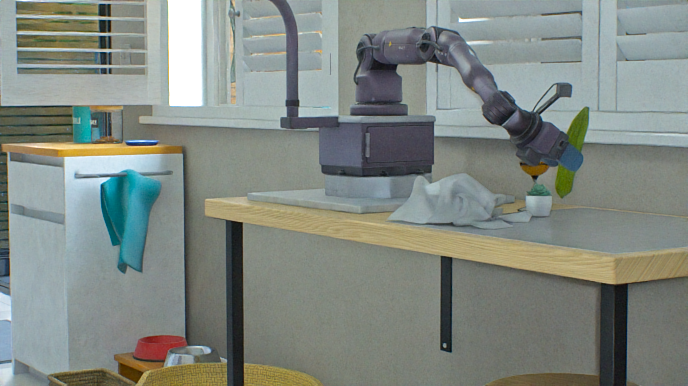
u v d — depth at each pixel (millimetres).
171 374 3785
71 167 4126
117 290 4241
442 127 3137
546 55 2901
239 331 2970
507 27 2988
